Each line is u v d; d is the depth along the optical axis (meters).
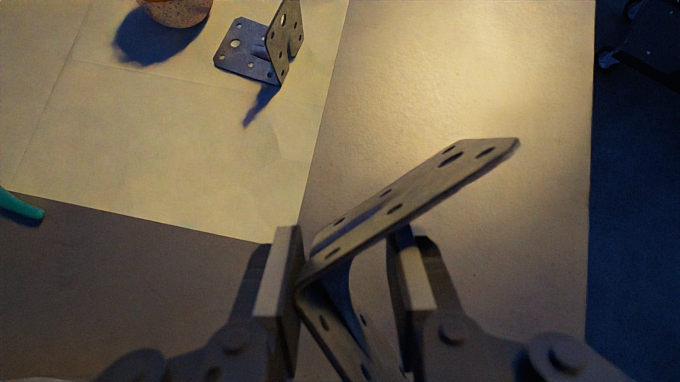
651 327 1.048
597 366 0.060
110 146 0.294
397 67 0.311
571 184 0.285
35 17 0.325
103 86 0.308
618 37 1.292
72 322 0.261
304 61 0.313
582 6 0.326
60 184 0.286
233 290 0.266
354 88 0.307
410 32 0.320
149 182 0.286
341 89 0.306
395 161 0.290
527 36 0.319
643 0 1.215
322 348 0.089
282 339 0.079
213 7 0.327
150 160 0.291
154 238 0.275
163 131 0.297
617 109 1.221
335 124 0.298
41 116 0.301
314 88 0.306
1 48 0.318
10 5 0.329
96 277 0.268
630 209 1.135
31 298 0.265
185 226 0.277
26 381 0.230
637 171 1.166
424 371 0.061
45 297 0.265
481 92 0.305
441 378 0.060
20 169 0.289
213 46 0.317
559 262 0.270
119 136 0.296
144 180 0.287
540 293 0.264
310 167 0.289
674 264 1.093
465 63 0.312
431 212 0.280
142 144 0.294
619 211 1.134
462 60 0.313
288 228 0.104
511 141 0.083
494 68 0.311
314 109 0.302
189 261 0.271
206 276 0.268
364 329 0.124
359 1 0.329
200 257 0.272
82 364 0.254
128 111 0.302
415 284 0.081
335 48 0.316
